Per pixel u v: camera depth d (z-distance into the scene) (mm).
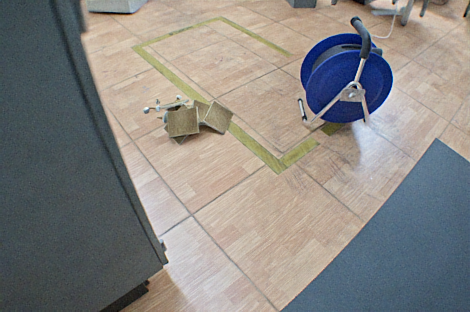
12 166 279
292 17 1907
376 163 1068
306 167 1047
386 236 863
